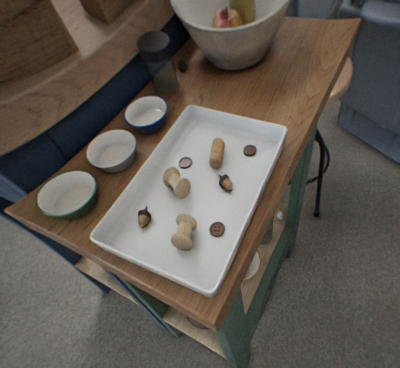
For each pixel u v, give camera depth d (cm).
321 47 58.8
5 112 41.5
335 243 121.6
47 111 44.7
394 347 98.2
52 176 46.6
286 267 117.9
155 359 103.7
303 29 63.0
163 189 42.5
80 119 49.7
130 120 51.0
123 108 56.8
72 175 43.8
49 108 44.8
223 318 34.4
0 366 109.3
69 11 53.1
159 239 37.7
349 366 96.3
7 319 118.3
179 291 33.9
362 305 106.6
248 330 83.4
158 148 43.8
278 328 105.0
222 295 33.0
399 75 108.9
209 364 100.8
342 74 92.0
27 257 133.4
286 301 110.1
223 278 32.4
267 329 105.2
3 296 123.9
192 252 36.1
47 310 118.5
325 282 112.7
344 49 57.2
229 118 46.6
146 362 103.5
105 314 114.9
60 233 40.4
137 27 54.6
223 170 43.4
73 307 118.0
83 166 47.4
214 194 41.0
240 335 69.4
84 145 51.5
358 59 118.2
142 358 104.4
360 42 113.3
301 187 86.7
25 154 44.6
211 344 82.3
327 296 109.7
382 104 122.4
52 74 44.9
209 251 36.0
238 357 77.0
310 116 48.5
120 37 52.0
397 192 132.3
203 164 44.5
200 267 34.9
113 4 52.4
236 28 47.8
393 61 107.6
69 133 48.7
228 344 60.2
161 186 42.9
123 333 110.0
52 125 45.5
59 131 47.4
